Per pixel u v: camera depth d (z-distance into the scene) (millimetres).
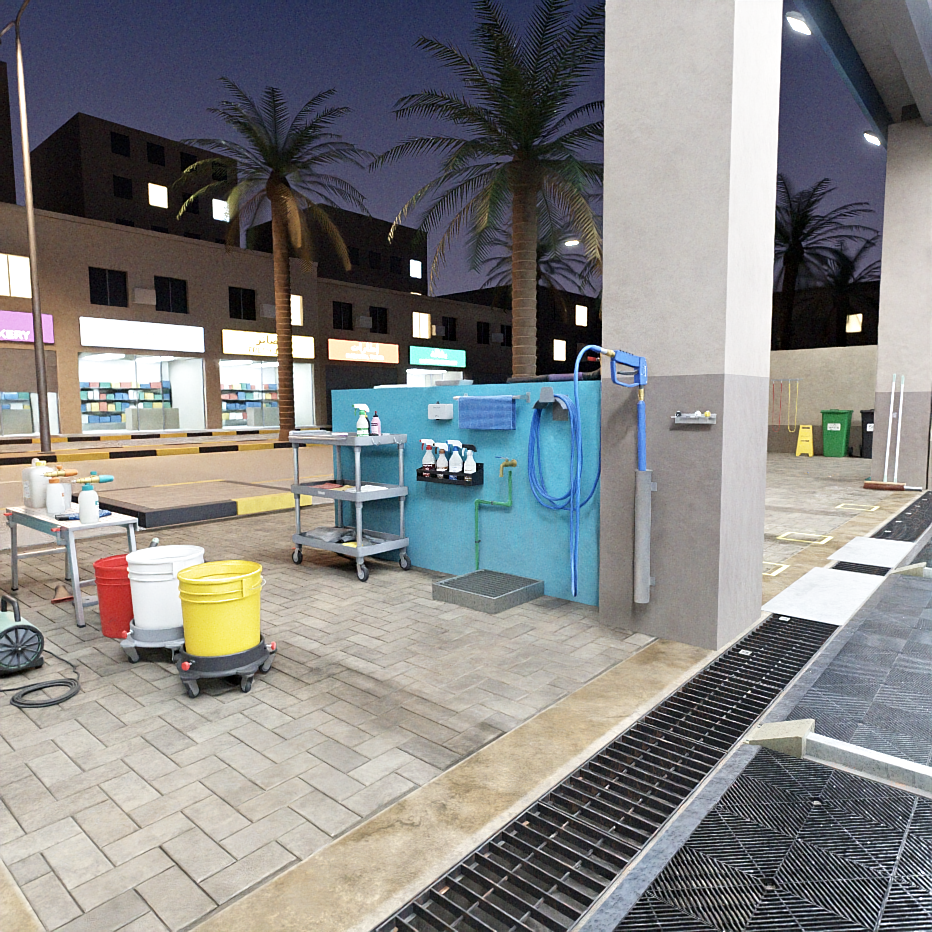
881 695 2358
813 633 3058
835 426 12780
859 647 2826
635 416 3007
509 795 1802
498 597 3376
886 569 4211
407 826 1673
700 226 2746
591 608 3452
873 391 12945
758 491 3146
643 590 2937
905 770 1820
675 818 1697
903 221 7901
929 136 7673
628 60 2900
